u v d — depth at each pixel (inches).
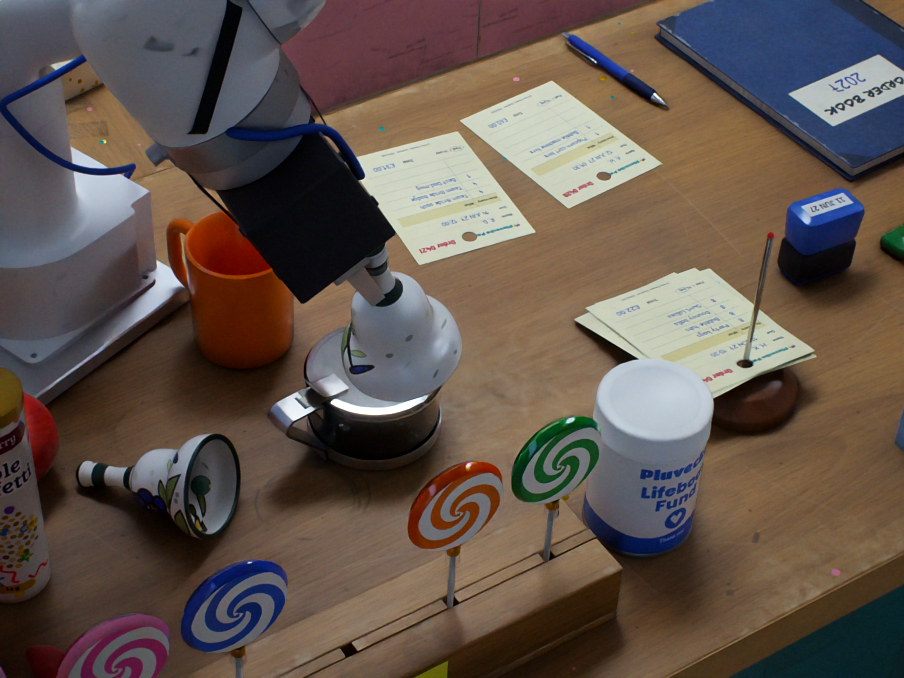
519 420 53.53
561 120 64.16
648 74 66.39
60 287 53.12
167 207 59.99
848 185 62.09
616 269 58.55
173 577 48.86
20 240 52.59
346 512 50.72
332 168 35.17
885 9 69.97
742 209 60.97
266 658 44.61
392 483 51.56
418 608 45.90
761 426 53.41
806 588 49.36
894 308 57.66
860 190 61.92
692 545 50.30
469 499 43.51
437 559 47.05
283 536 50.02
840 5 68.91
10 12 48.08
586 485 50.25
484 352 55.56
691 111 64.85
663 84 65.98
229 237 54.81
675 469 47.70
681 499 48.74
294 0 33.83
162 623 40.19
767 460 52.72
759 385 53.62
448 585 45.64
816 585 49.45
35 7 48.29
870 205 61.35
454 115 64.20
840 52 66.67
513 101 64.87
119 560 49.22
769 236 50.57
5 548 46.55
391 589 46.29
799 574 49.70
